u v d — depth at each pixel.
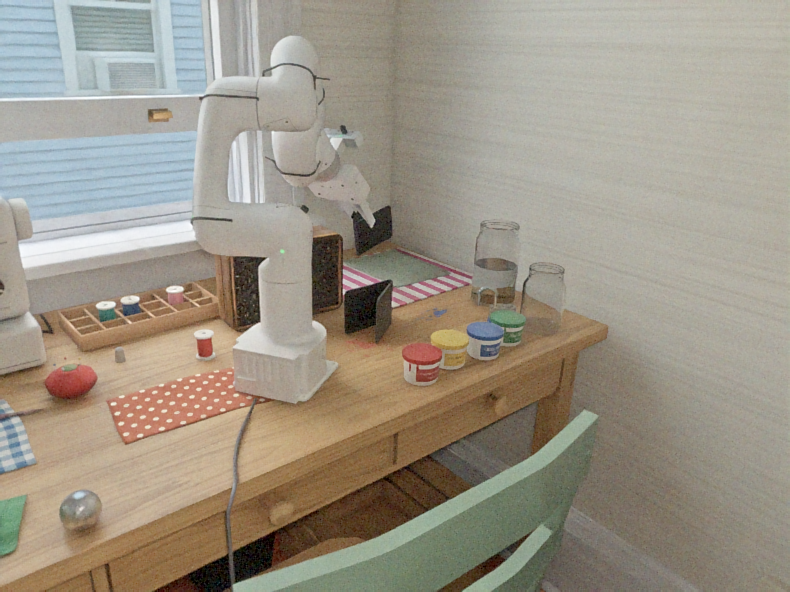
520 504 0.552
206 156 0.914
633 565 1.357
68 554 0.661
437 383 1.020
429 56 1.521
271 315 0.951
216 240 0.904
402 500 1.779
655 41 1.097
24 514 0.714
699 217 1.103
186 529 0.793
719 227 1.080
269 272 0.927
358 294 1.170
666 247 1.161
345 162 1.619
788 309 1.024
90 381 0.945
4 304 0.997
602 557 1.414
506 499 0.535
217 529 0.825
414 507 1.740
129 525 0.703
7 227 0.969
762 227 1.027
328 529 1.414
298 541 1.557
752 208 1.033
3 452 0.815
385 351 1.121
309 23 1.436
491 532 0.537
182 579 1.561
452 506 0.505
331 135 1.294
